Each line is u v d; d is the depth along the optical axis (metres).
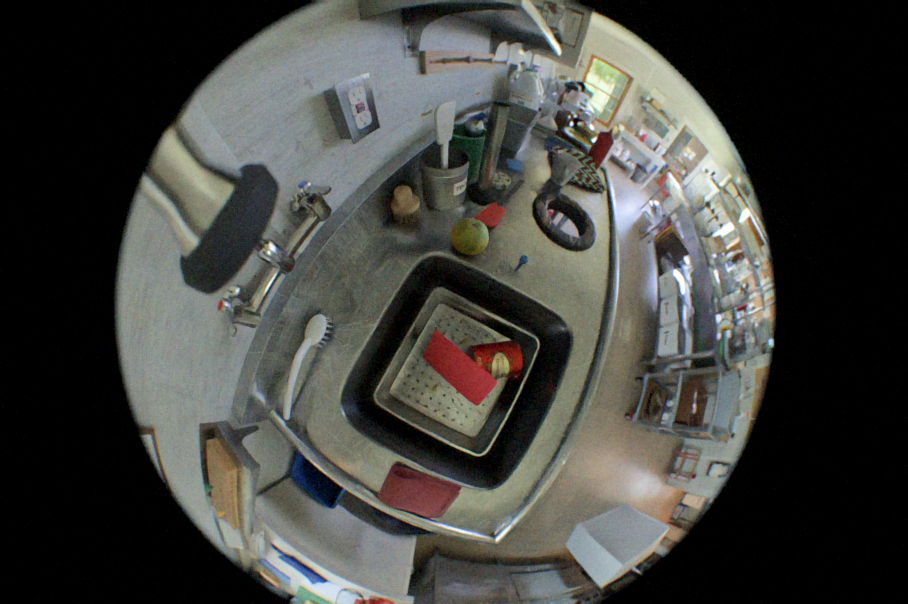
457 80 0.314
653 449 0.846
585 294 0.377
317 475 0.512
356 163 0.290
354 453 0.279
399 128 0.315
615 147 1.761
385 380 0.396
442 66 0.223
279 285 0.271
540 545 0.662
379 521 0.427
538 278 0.385
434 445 0.398
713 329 0.377
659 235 1.185
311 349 0.336
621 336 1.220
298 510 0.295
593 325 0.356
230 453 0.133
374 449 0.285
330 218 0.309
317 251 0.287
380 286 0.375
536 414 0.335
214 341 0.155
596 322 0.358
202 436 0.101
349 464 0.271
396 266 0.388
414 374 0.467
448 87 0.317
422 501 0.238
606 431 0.996
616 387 1.099
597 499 0.779
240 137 0.075
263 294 0.198
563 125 0.641
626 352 1.179
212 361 0.152
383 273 0.384
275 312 0.255
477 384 0.388
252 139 0.093
